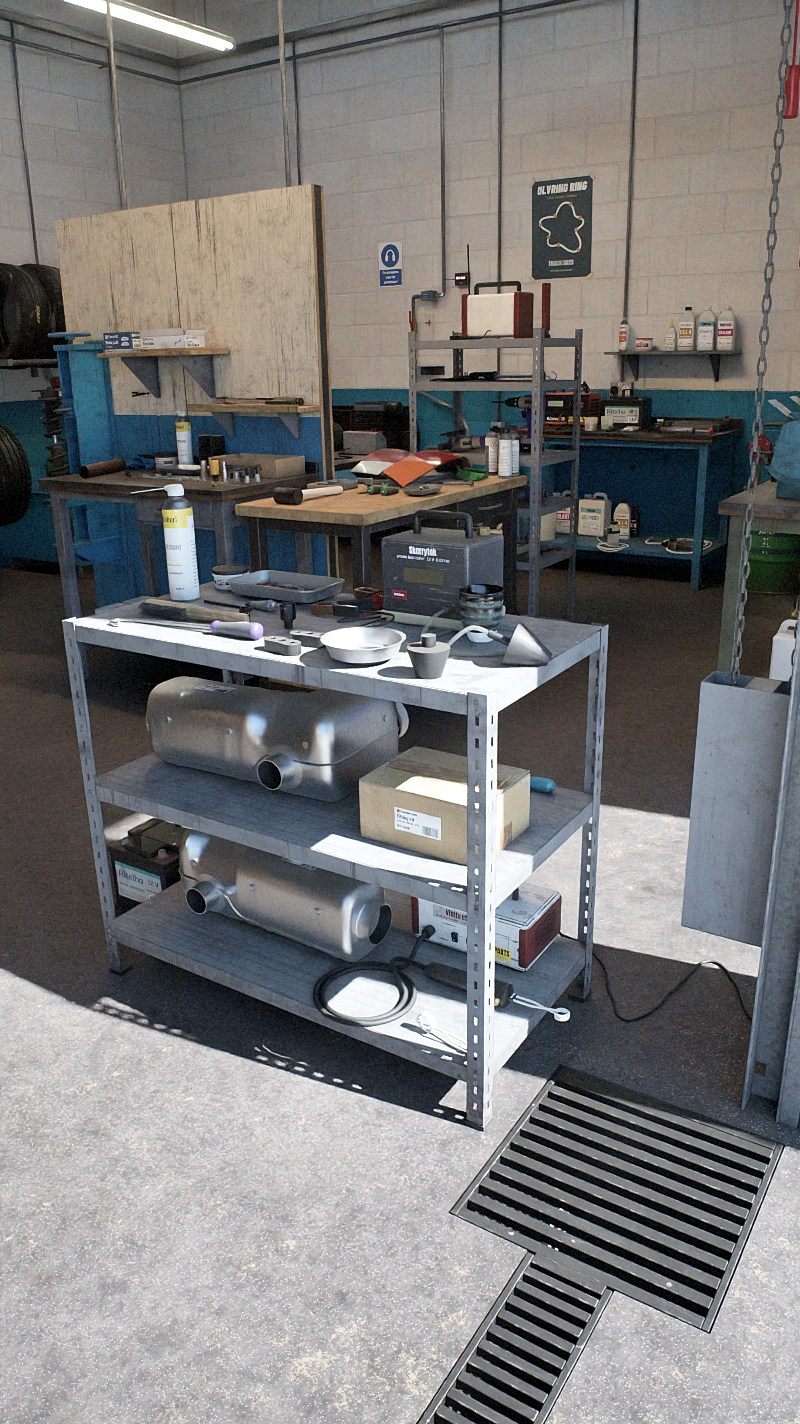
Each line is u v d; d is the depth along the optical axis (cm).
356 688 172.8
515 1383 139.6
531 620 203.8
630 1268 157.5
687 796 325.8
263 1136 186.7
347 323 750.0
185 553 221.9
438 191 681.5
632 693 424.4
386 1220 167.7
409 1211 169.4
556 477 688.5
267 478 405.6
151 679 444.5
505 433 428.2
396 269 715.0
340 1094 197.2
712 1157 180.6
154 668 472.1
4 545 699.0
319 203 390.5
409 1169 178.4
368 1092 197.6
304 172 732.1
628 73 595.0
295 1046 211.4
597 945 245.3
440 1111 192.2
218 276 420.6
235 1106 194.5
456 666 175.0
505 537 447.8
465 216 676.8
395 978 211.7
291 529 366.4
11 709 420.5
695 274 609.2
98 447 475.6
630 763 352.8
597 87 606.8
